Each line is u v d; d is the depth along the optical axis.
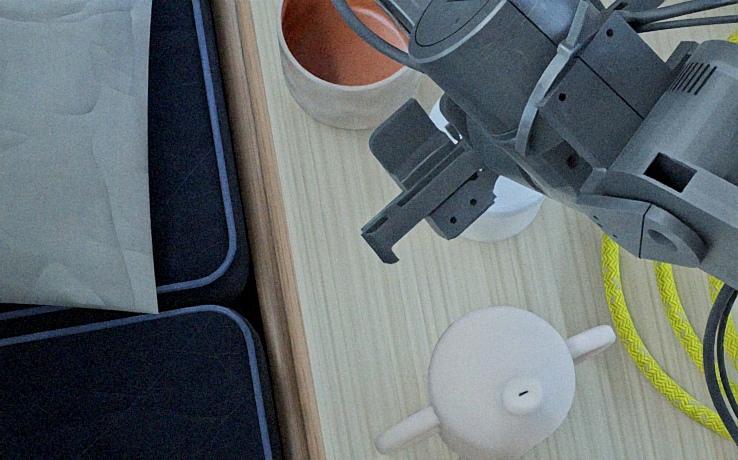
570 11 0.682
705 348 0.776
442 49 0.678
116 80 1.292
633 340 1.012
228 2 1.471
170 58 1.376
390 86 0.980
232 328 1.331
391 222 0.801
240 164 1.441
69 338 1.331
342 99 0.985
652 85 0.686
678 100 0.649
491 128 0.701
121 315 1.368
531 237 1.035
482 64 0.675
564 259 1.032
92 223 1.271
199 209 1.350
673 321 1.016
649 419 1.012
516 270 1.031
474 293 1.027
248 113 1.450
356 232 1.035
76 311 1.345
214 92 1.384
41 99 1.261
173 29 1.382
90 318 1.361
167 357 1.322
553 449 1.008
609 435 1.010
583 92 0.675
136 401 1.314
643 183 0.640
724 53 0.649
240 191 1.481
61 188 1.262
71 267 1.268
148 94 1.367
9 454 1.304
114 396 1.315
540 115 0.685
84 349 1.325
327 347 1.020
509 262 1.032
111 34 1.290
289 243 1.034
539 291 1.028
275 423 1.358
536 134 0.691
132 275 1.278
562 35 0.678
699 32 1.063
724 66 0.645
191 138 1.362
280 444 1.435
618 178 0.653
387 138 0.814
